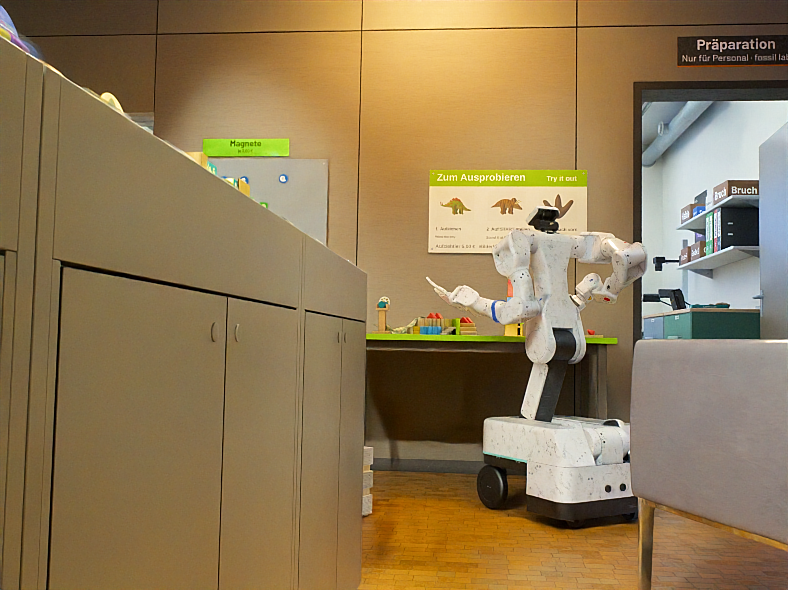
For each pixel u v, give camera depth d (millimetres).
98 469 671
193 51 4623
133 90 4641
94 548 666
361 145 4499
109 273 723
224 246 1001
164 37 4644
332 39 4552
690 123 7348
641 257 3350
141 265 754
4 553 539
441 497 3652
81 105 636
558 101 4414
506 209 4397
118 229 704
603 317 4320
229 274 1023
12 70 541
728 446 1841
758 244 5862
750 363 1795
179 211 848
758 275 5945
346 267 1946
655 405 2106
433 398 4376
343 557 1947
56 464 604
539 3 4457
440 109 4471
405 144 4477
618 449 3171
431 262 4423
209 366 944
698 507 1939
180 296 850
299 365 1441
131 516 737
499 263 3409
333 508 1797
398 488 3856
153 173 779
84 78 4673
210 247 949
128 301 724
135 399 742
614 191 4356
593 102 4396
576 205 4364
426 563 2556
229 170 4543
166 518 820
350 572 2067
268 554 1233
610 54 4404
